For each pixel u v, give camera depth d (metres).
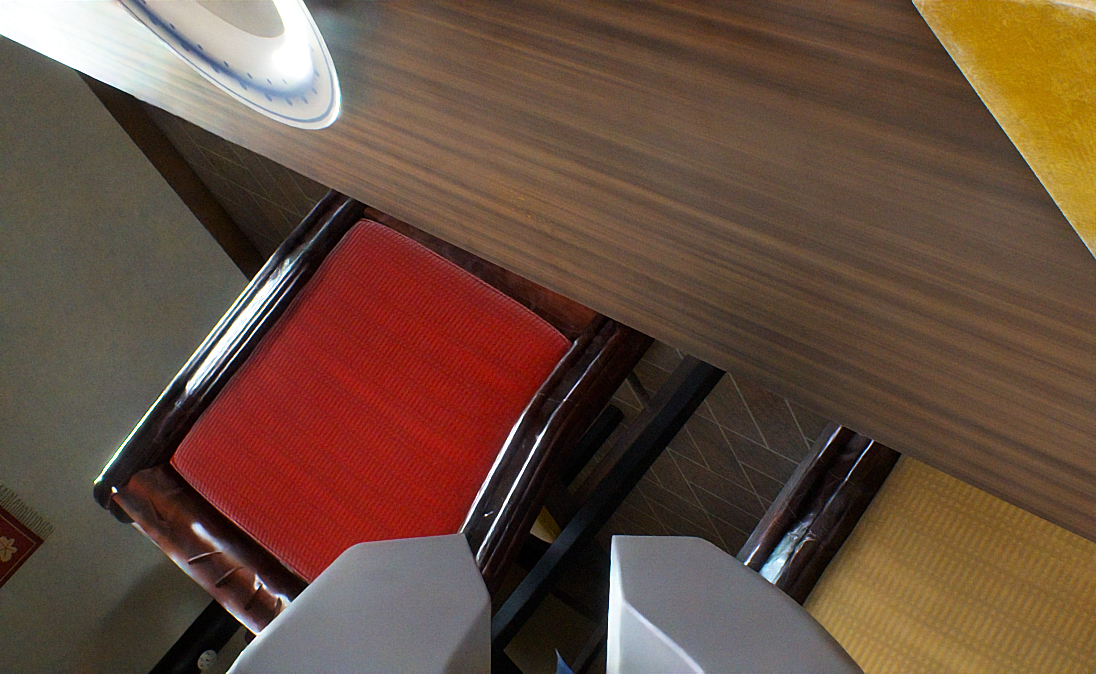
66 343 4.435
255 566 1.409
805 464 2.094
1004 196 0.369
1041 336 0.408
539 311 1.381
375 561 0.194
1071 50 0.266
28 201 4.209
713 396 3.017
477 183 0.608
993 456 0.484
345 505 1.368
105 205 4.374
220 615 4.857
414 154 0.632
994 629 0.855
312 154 0.730
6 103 4.075
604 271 0.589
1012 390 0.442
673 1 0.402
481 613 0.177
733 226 0.482
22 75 4.080
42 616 4.689
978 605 0.867
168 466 1.489
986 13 0.273
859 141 0.394
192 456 1.459
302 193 3.904
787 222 0.456
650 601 0.182
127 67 0.838
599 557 4.855
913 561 0.901
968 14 0.276
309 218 1.493
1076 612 0.834
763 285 0.501
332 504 1.374
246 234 4.706
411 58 0.554
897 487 0.932
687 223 0.504
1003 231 0.381
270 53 0.609
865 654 0.892
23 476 4.482
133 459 1.494
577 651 5.173
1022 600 0.854
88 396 4.544
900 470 0.938
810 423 2.783
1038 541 0.864
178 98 0.816
